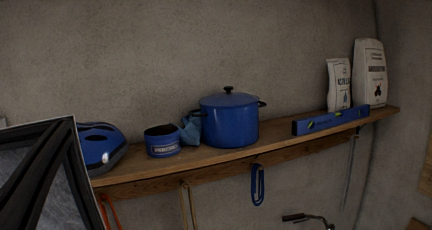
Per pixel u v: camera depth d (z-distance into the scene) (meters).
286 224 1.267
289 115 1.105
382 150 1.361
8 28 0.572
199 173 0.969
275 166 1.137
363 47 1.034
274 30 0.986
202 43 0.886
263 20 0.958
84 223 0.346
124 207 0.899
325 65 1.131
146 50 0.816
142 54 0.814
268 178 1.137
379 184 1.391
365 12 1.188
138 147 0.826
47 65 0.684
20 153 0.306
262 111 1.045
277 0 0.962
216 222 1.081
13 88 0.633
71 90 0.740
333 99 1.029
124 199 0.870
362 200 1.544
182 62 0.874
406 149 1.170
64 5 0.659
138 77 0.825
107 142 0.652
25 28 0.607
